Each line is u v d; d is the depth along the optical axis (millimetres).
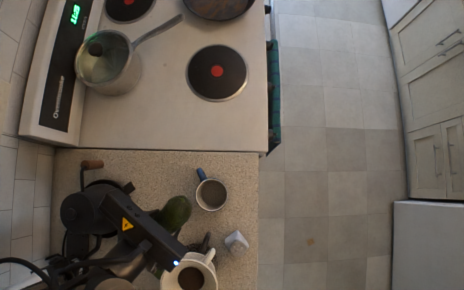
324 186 1589
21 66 519
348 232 1542
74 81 645
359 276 1493
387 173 1614
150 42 746
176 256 271
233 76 725
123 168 673
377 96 1707
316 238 1532
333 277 1490
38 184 597
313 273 1494
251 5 721
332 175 1603
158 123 704
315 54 1745
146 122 704
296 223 1546
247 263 640
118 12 755
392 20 1635
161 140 696
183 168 678
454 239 1004
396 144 1651
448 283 1001
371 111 1686
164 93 719
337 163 1617
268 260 1503
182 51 743
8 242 477
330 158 1621
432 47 1280
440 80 1244
